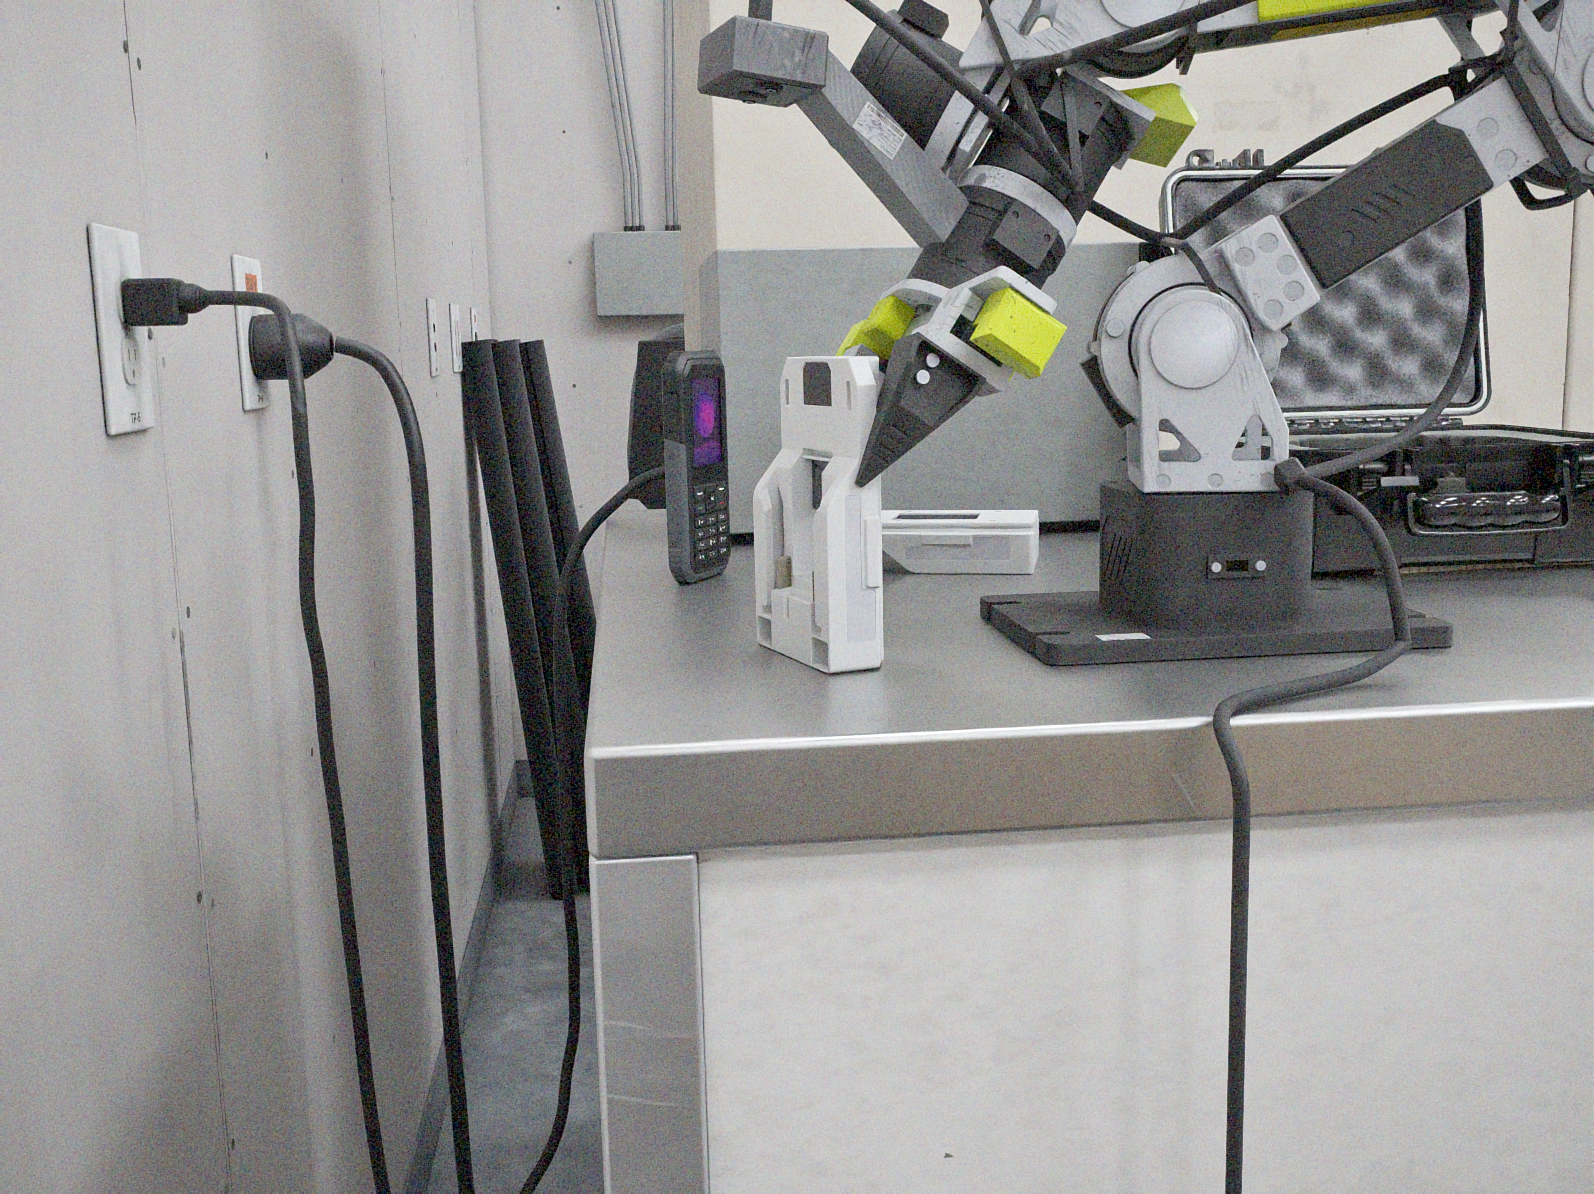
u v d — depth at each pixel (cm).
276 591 143.2
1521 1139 61.7
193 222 120.3
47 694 86.8
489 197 383.6
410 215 246.4
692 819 54.8
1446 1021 60.6
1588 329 154.4
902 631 74.1
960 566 91.2
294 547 151.6
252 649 133.3
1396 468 84.2
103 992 93.7
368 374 199.5
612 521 122.4
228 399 128.7
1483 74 66.9
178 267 115.7
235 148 134.6
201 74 124.4
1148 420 67.7
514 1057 259.1
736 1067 57.7
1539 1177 62.1
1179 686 61.4
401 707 215.9
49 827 86.3
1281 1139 60.6
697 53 161.6
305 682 154.1
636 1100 56.6
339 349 136.9
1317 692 59.8
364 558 191.0
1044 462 107.3
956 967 58.0
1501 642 68.3
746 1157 58.3
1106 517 73.1
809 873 56.8
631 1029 56.1
